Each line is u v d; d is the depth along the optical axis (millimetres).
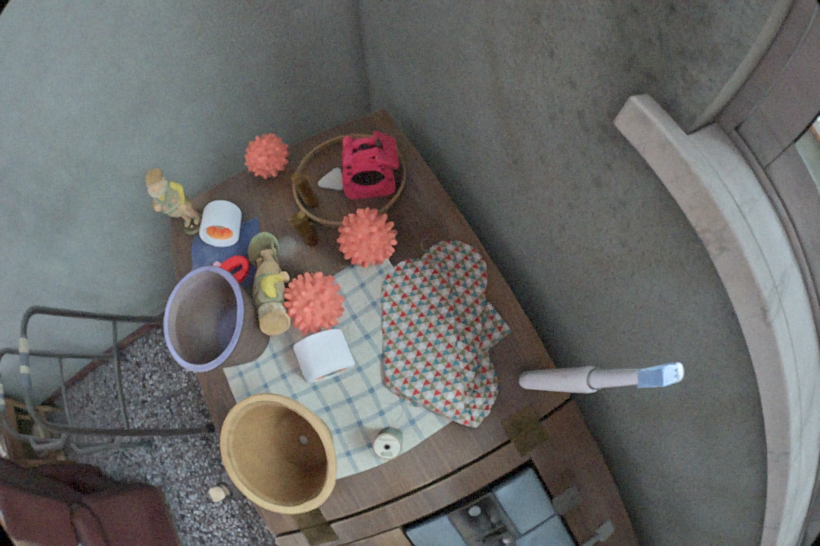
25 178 229
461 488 296
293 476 273
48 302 504
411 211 422
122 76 302
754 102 93
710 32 67
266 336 342
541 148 283
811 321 78
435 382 324
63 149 294
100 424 871
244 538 776
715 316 153
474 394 326
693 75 99
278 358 350
